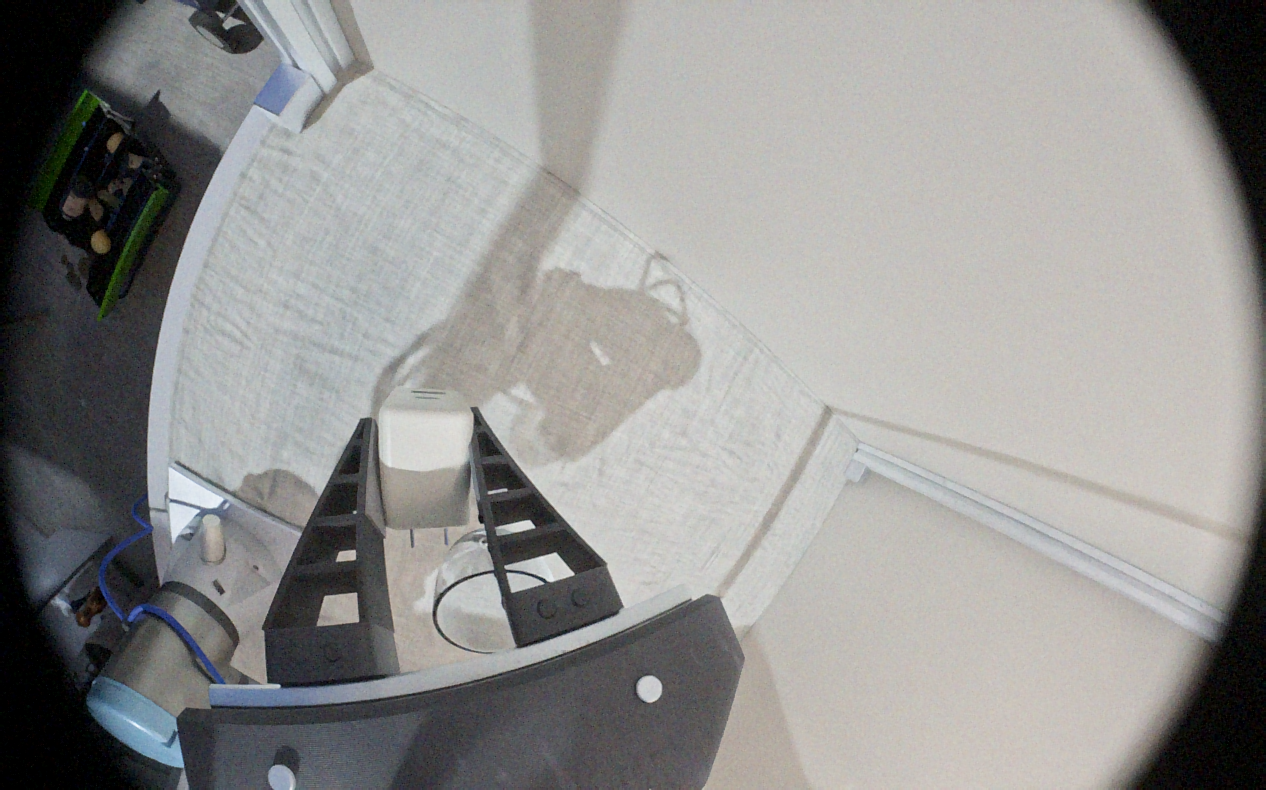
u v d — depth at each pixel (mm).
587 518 362
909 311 168
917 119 70
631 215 267
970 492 396
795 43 71
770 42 75
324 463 227
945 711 270
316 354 208
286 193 162
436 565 296
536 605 68
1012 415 168
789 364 427
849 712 389
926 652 354
